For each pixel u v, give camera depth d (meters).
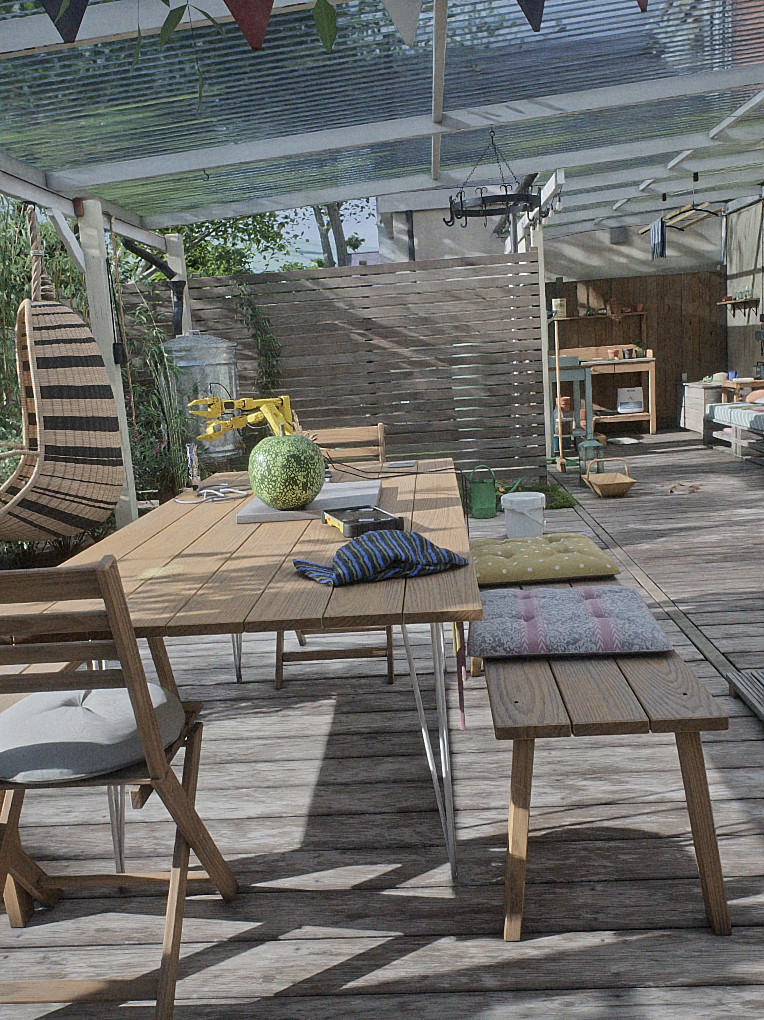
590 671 1.902
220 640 3.763
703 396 9.384
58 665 2.195
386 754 2.590
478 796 2.310
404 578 1.624
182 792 1.622
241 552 1.946
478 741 2.631
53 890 1.967
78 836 2.257
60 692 1.759
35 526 4.344
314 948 1.766
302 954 1.751
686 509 5.782
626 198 7.891
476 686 3.057
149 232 6.239
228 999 1.640
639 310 10.181
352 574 1.595
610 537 5.191
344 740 2.704
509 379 6.865
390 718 2.839
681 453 8.401
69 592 1.364
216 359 6.151
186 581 1.721
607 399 10.544
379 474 3.022
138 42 1.157
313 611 1.457
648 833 2.084
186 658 3.566
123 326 5.541
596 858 1.998
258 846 2.150
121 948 1.809
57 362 4.287
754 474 6.934
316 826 2.222
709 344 10.365
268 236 19.161
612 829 2.112
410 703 2.948
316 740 2.718
